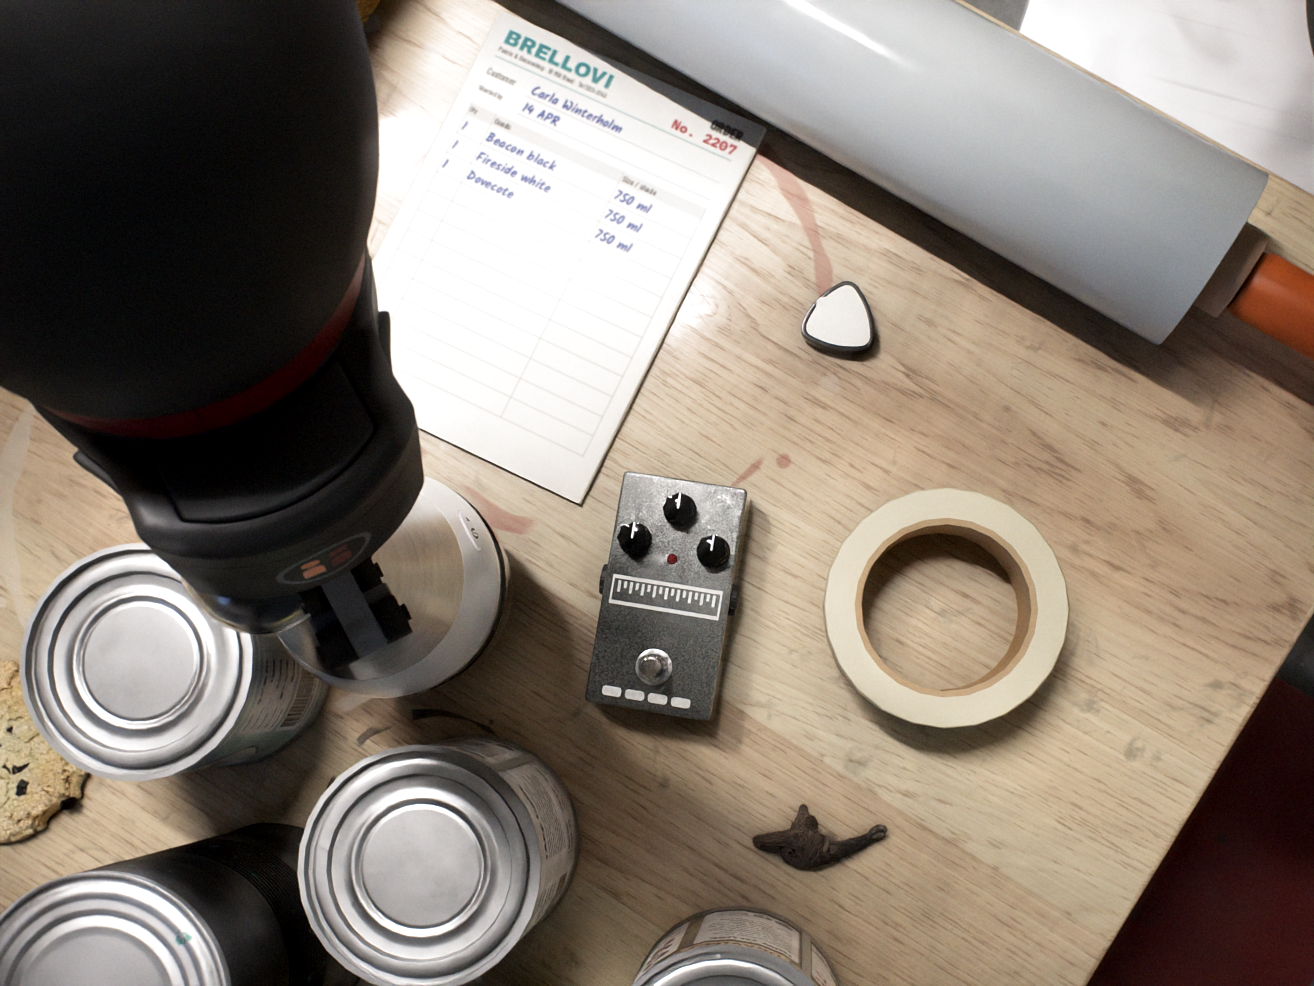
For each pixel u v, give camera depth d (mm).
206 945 604
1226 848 1611
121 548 705
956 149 731
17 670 816
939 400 802
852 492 801
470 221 825
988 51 730
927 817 783
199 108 241
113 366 283
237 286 276
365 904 685
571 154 824
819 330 800
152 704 701
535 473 810
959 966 775
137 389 294
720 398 811
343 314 338
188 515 333
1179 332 796
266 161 257
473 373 817
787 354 810
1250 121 871
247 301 282
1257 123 871
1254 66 874
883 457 801
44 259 251
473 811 687
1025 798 780
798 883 784
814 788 788
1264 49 875
